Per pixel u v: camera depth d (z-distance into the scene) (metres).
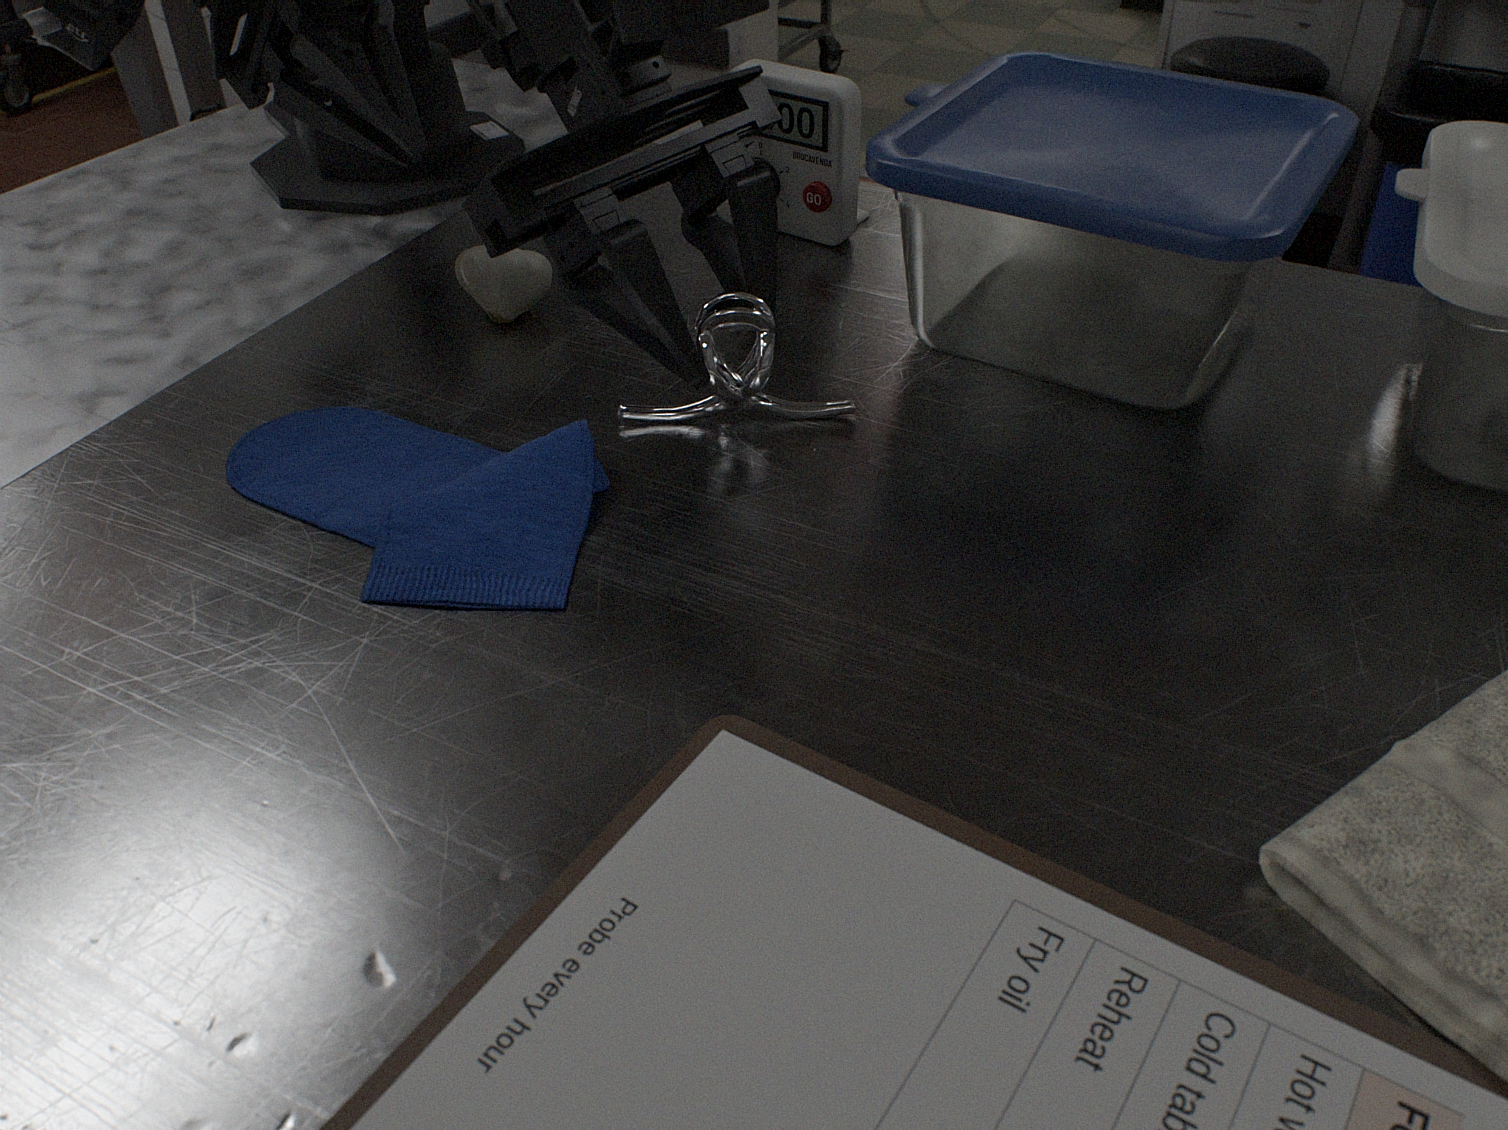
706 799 0.399
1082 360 0.621
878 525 0.517
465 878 0.382
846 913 0.365
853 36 4.057
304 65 0.641
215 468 0.556
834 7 4.324
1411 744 0.400
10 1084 0.330
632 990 0.346
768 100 0.572
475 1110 0.319
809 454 0.559
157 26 2.497
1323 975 0.351
